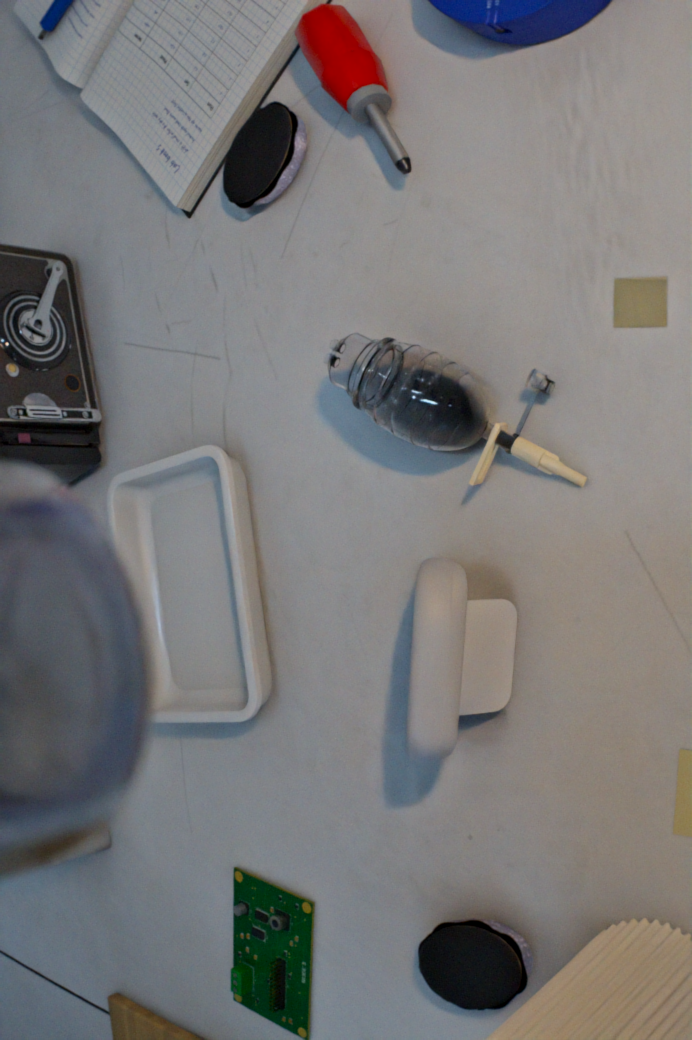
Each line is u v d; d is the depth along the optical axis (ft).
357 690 1.446
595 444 1.176
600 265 1.154
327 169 1.433
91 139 1.840
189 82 1.584
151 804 1.796
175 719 1.616
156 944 1.826
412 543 1.367
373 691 1.426
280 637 1.544
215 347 1.611
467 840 1.328
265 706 1.575
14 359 1.684
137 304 1.747
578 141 1.157
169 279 1.684
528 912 1.266
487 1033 1.316
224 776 1.652
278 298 1.511
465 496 1.306
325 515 1.469
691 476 1.097
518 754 1.270
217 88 1.537
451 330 1.305
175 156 1.612
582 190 1.161
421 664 1.118
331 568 1.467
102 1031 2.003
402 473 1.372
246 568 1.524
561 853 1.231
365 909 1.459
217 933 1.697
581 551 1.197
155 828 1.794
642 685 1.150
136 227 1.744
